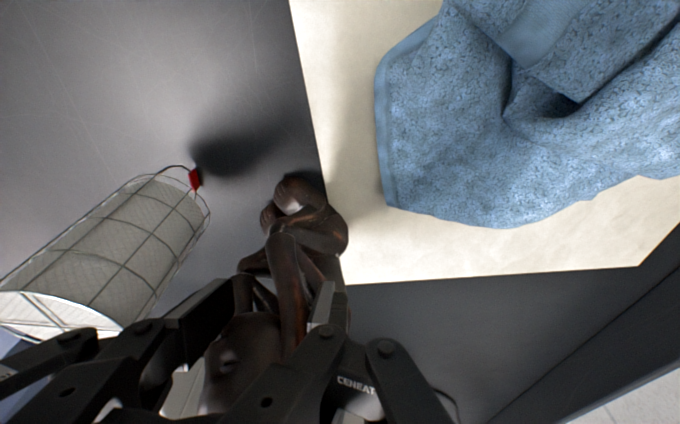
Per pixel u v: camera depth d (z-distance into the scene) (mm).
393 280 270
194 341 97
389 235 228
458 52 119
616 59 113
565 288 277
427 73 126
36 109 161
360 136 170
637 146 128
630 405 316
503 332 342
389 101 152
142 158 182
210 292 109
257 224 221
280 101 157
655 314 272
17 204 210
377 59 142
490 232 225
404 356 71
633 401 313
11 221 222
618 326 311
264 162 183
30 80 150
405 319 322
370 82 149
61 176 192
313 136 171
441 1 126
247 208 210
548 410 429
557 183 166
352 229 224
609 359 323
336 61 142
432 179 179
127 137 172
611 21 102
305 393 54
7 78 150
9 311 95
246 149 177
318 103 157
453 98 137
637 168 139
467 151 163
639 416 306
